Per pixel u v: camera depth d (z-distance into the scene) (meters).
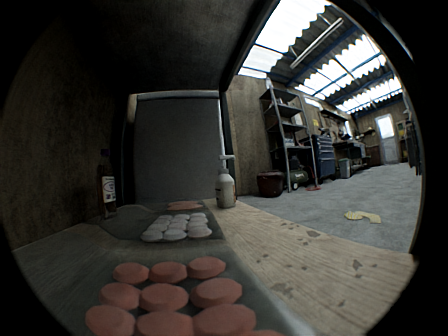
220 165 0.653
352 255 0.065
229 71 0.467
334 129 2.760
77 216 0.221
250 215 0.287
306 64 1.665
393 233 0.143
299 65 1.769
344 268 0.057
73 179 0.230
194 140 0.635
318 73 1.893
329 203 0.835
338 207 0.688
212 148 0.652
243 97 2.147
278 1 0.563
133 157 0.562
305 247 0.117
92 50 0.192
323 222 0.559
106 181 0.265
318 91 2.451
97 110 0.339
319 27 0.805
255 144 2.095
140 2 0.113
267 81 1.906
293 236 0.152
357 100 2.449
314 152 1.931
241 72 2.164
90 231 0.165
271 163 2.078
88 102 0.275
